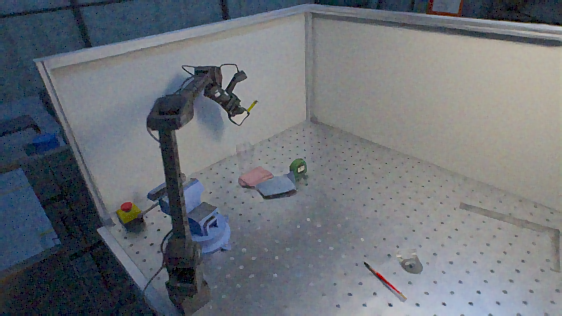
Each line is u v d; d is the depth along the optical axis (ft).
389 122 5.329
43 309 5.697
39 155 4.711
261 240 3.937
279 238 3.950
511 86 3.946
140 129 4.351
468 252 3.645
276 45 5.398
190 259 3.038
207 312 3.193
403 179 4.795
